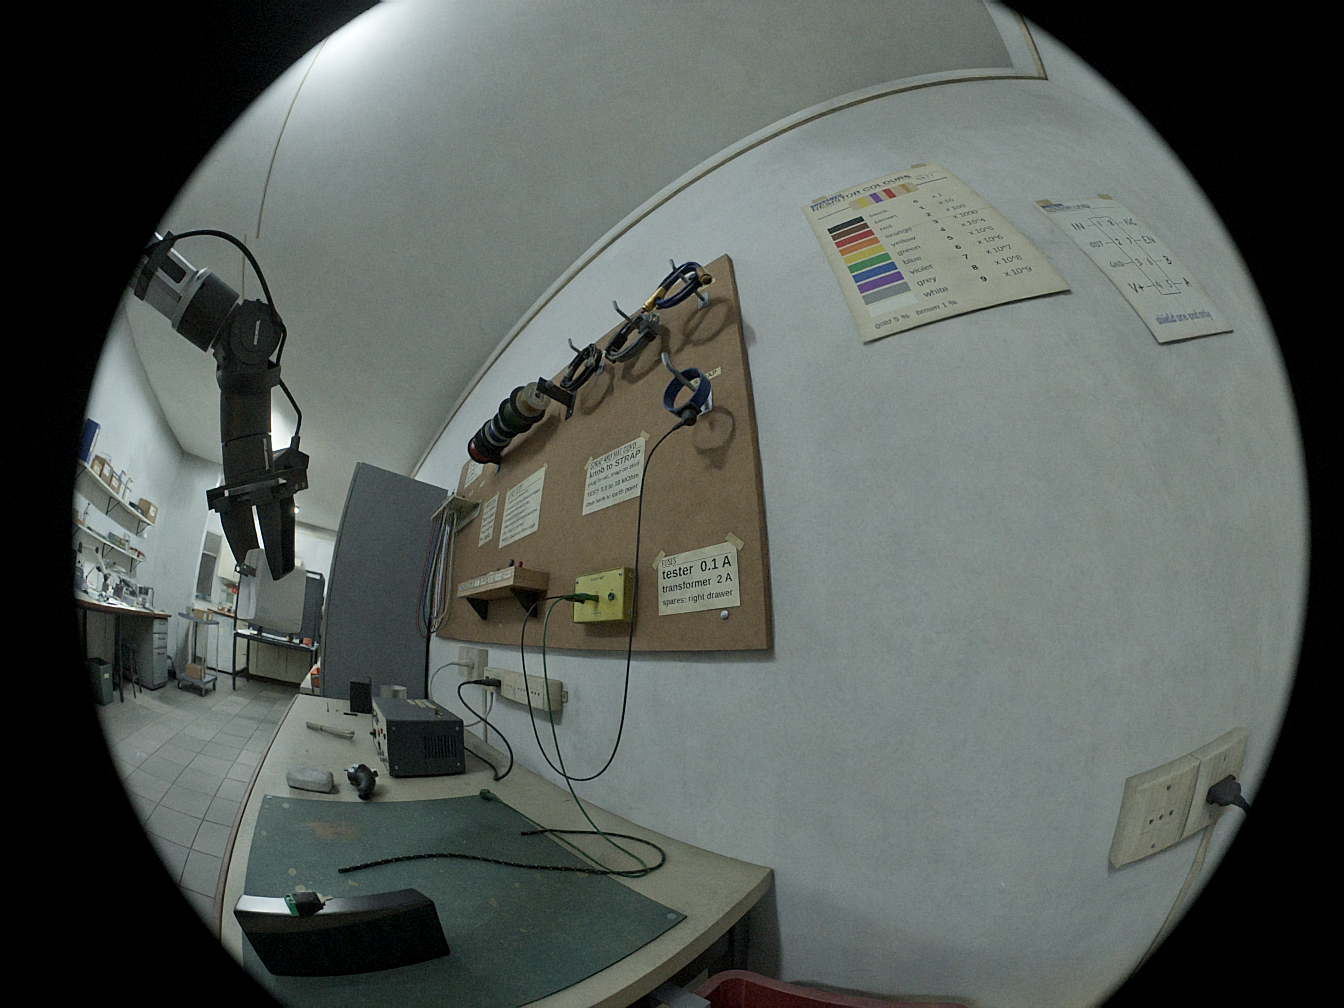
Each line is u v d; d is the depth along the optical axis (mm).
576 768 519
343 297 1036
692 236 695
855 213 416
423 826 290
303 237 604
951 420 300
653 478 526
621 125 682
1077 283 195
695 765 392
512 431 779
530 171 800
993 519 261
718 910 225
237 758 814
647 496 524
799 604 367
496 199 879
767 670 370
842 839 267
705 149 793
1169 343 113
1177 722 86
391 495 1165
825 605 349
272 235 469
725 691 395
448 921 146
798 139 566
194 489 1490
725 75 502
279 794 188
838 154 469
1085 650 181
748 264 543
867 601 323
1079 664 182
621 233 990
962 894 171
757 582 384
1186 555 115
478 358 1725
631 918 208
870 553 332
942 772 235
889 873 225
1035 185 205
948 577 279
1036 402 241
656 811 407
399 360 1586
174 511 1197
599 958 150
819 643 343
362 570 1027
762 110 626
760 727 357
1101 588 181
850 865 251
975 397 285
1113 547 177
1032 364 244
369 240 824
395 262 992
